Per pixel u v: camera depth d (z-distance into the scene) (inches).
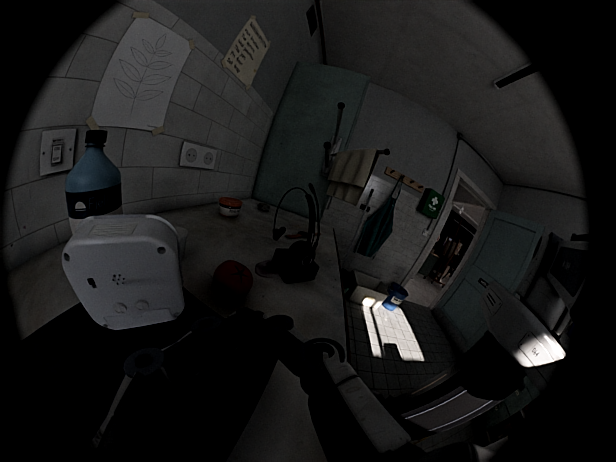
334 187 28.09
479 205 53.97
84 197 2.24
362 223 65.19
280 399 3.93
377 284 71.34
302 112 28.26
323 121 28.10
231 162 24.41
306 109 27.81
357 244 68.15
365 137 52.58
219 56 9.07
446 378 8.67
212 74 10.51
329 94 25.32
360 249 67.47
